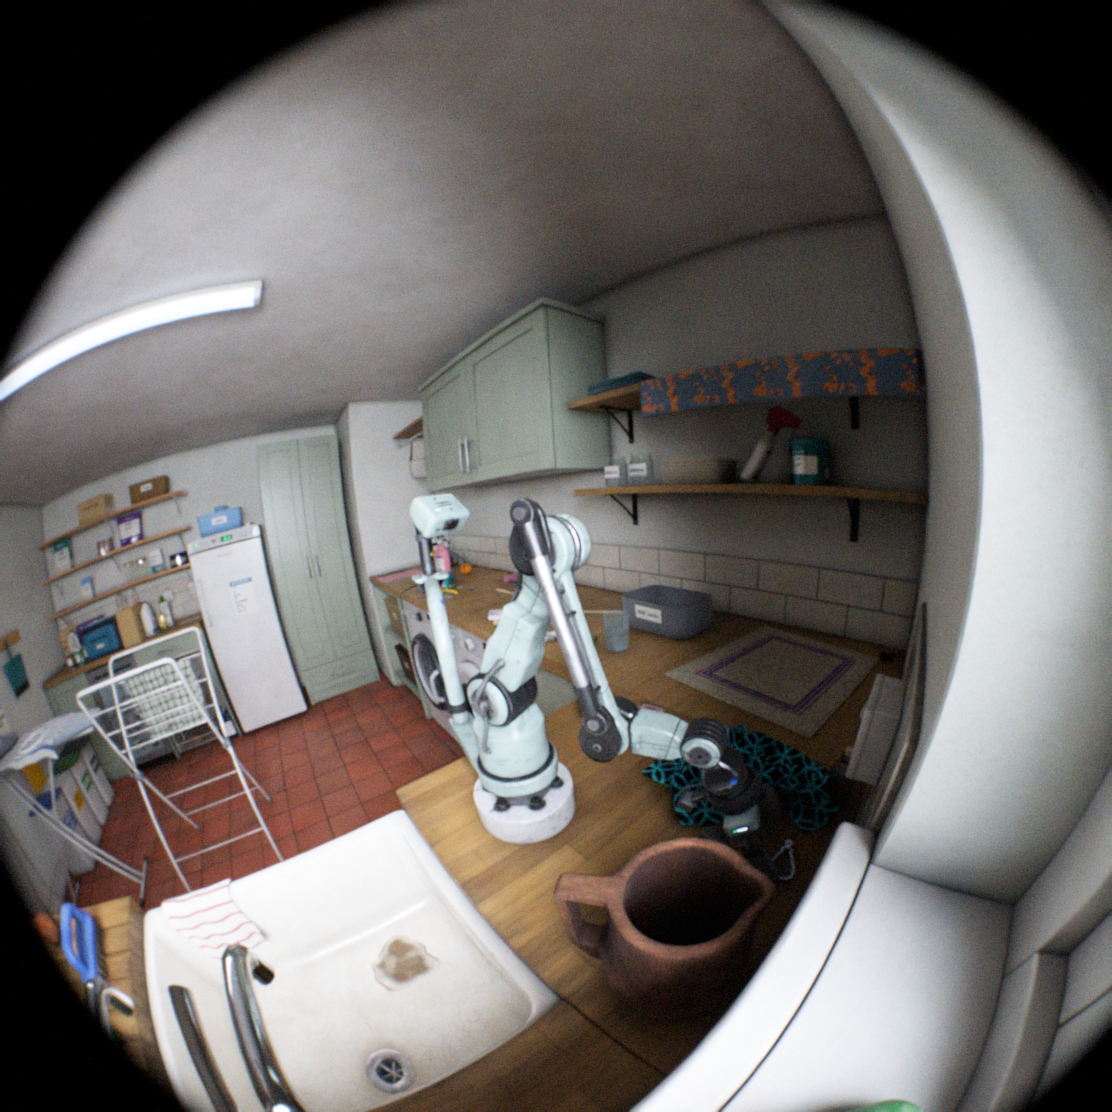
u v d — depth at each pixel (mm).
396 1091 200
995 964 73
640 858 261
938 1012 68
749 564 1203
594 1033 219
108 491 1176
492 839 467
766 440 934
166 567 1733
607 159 495
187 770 1500
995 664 115
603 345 1330
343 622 2587
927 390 535
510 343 1277
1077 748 82
